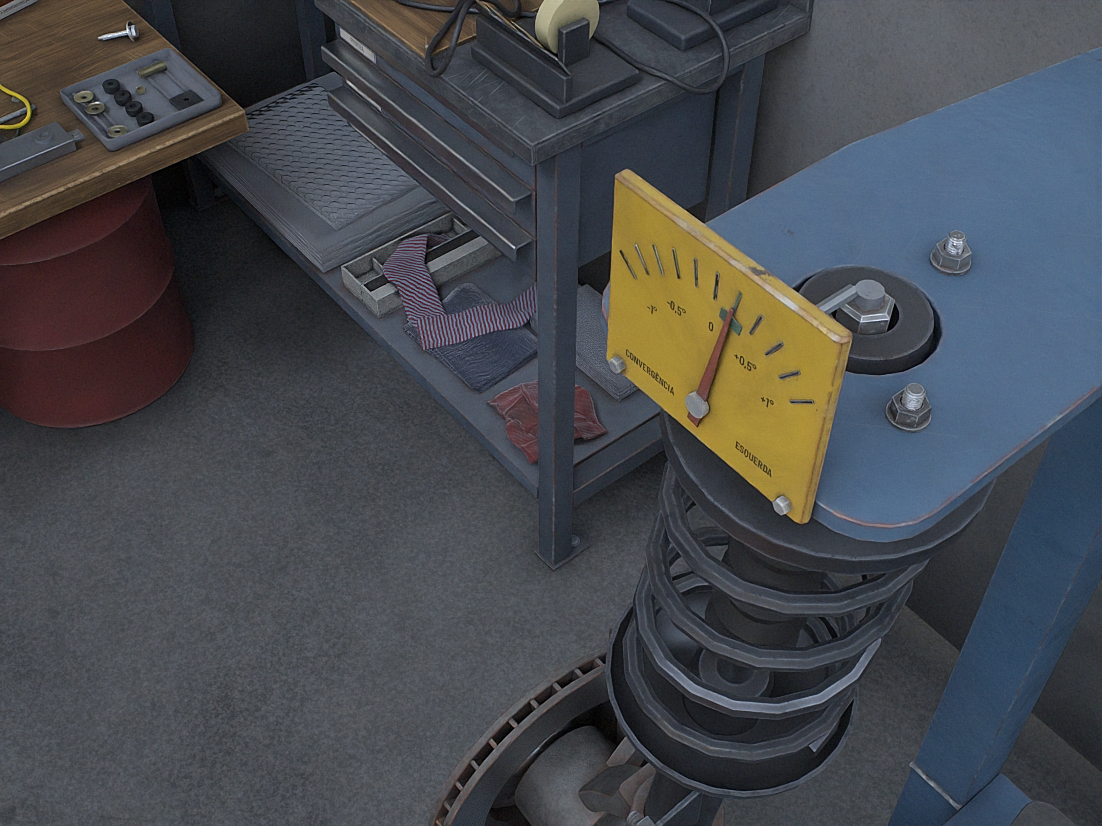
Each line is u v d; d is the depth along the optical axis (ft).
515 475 7.122
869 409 1.701
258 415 8.068
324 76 9.191
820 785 6.468
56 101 6.759
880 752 6.587
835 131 5.897
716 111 6.482
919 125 2.111
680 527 2.094
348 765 6.526
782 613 2.002
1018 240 1.925
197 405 8.119
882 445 1.660
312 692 6.797
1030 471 5.929
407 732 6.649
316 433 7.973
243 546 7.411
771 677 2.614
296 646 6.980
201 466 7.796
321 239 8.029
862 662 2.306
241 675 6.860
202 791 6.426
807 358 1.444
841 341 1.390
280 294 8.786
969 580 6.636
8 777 6.463
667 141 5.942
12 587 7.214
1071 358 1.765
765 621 2.296
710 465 1.887
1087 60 2.240
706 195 6.865
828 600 1.990
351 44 6.243
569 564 7.344
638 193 1.552
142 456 7.844
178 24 8.829
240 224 9.262
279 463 7.815
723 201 6.308
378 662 6.919
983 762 3.897
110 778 6.466
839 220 1.952
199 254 9.050
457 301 7.829
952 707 3.879
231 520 7.532
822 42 5.702
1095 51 2.259
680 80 5.291
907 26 5.290
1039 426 1.683
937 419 1.690
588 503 7.630
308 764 6.527
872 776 6.500
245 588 7.222
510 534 7.479
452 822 3.441
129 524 7.508
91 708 6.723
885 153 2.061
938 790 4.129
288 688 6.811
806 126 6.029
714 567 2.040
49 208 6.304
